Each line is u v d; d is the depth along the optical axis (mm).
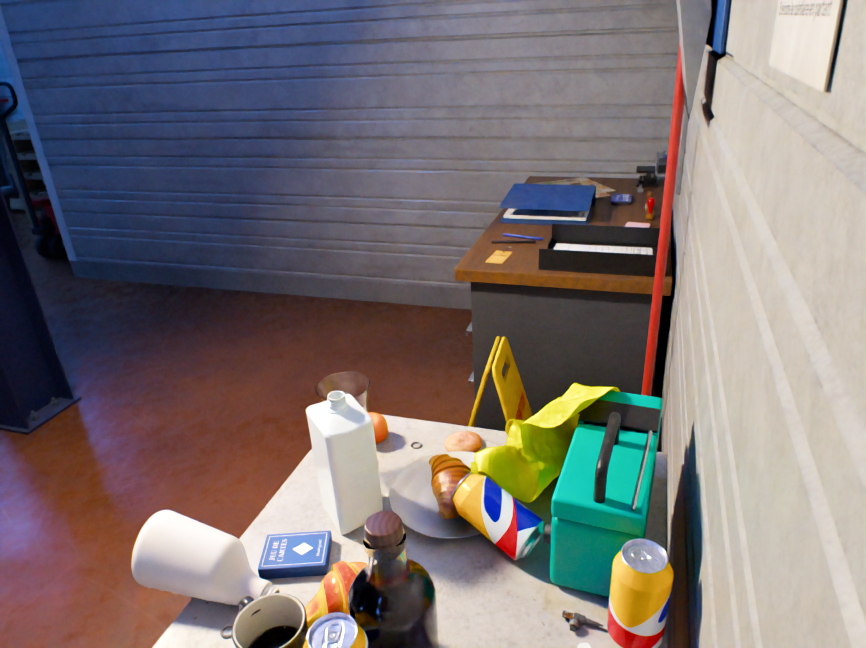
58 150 3825
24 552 1954
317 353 3073
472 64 2905
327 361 2995
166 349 3189
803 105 474
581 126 2880
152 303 3750
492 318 1973
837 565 284
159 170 3667
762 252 520
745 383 544
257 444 2419
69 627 1694
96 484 2242
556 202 2286
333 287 3656
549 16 2726
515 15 2764
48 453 2425
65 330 3458
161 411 2663
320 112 3223
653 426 873
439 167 3162
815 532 312
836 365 305
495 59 2873
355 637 623
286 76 3194
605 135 2866
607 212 2365
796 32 437
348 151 3269
